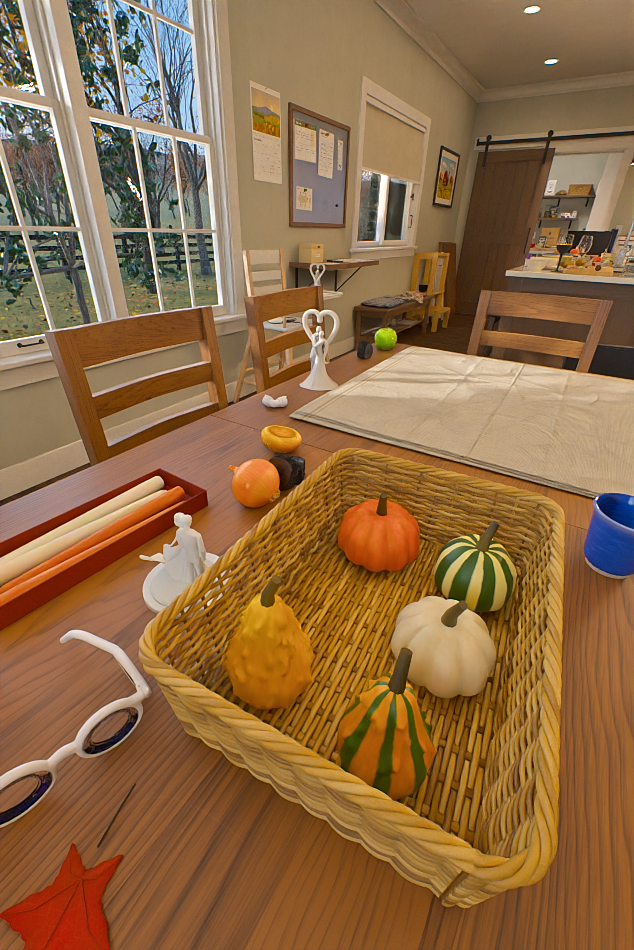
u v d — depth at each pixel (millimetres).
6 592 438
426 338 5093
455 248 6129
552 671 280
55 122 1756
